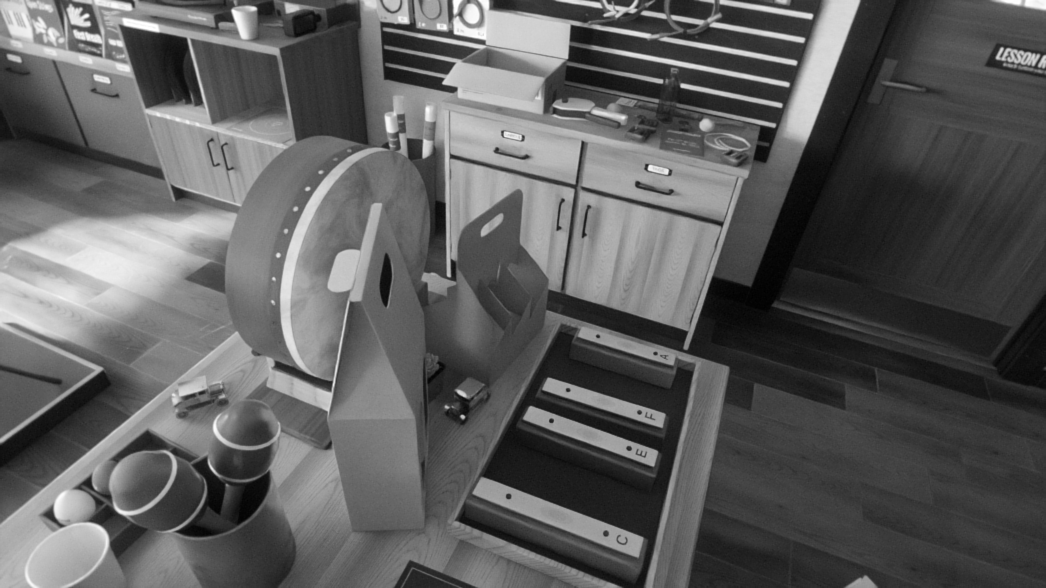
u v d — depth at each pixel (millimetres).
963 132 2031
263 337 794
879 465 1976
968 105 1971
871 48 1909
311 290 766
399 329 640
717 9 1978
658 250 2164
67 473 802
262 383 939
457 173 2312
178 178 2880
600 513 809
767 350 2406
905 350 2469
